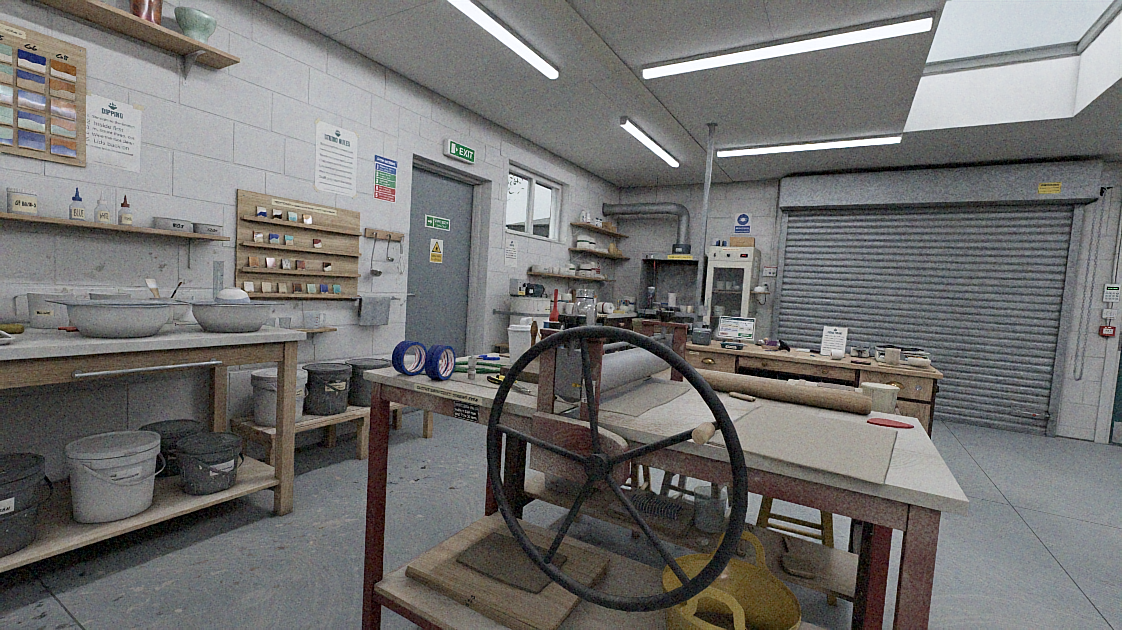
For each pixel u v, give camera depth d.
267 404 2.616
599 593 0.990
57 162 2.055
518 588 1.410
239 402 2.767
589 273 5.973
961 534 2.526
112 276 2.244
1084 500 3.103
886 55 2.836
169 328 2.112
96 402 2.233
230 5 2.560
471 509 2.468
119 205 2.244
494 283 4.673
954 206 5.023
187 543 2.014
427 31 2.887
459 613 1.356
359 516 2.326
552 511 2.500
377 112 3.388
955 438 4.413
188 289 2.509
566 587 1.019
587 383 0.989
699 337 3.777
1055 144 4.129
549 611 1.320
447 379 1.398
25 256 2.002
